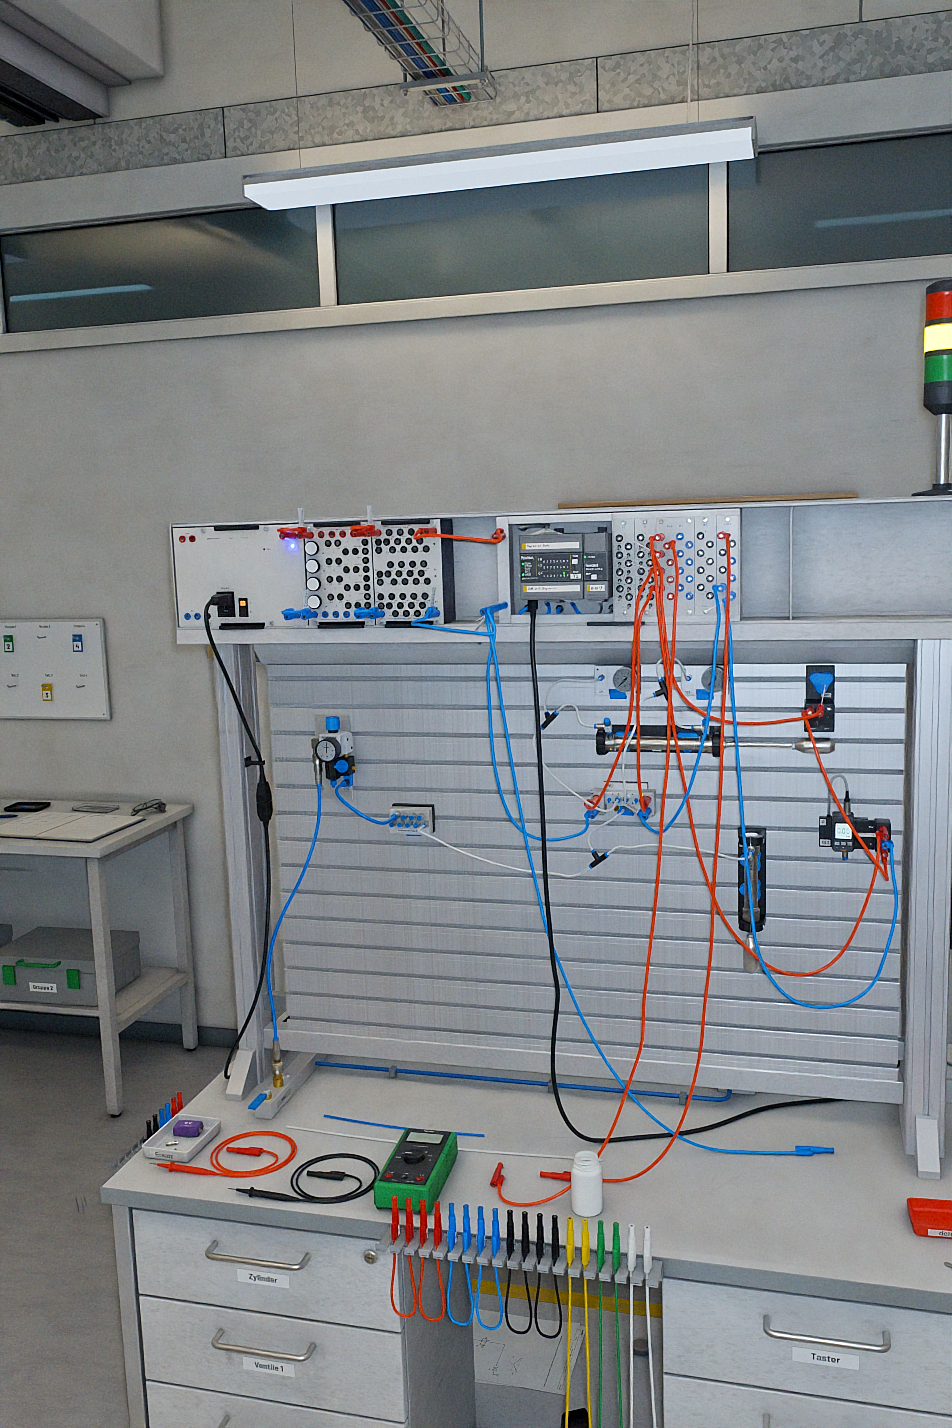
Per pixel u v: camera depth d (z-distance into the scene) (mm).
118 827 3903
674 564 1850
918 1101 1952
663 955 2083
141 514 4142
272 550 2019
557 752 2077
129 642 4229
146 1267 1974
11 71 3535
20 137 4026
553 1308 2645
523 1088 2244
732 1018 2068
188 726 4219
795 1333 1666
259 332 3923
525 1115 2141
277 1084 2212
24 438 4214
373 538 1970
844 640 1900
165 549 4139
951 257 3362
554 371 3708
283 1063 2382
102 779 4341
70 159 3992
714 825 2038
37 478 4225
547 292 3660
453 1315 2148
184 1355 1981
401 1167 1885
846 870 1981
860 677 1940
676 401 3628
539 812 2102
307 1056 2341
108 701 4271
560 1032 2154
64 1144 3704
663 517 1844
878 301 3443
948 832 1877
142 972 4306
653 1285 1660
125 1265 1984
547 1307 2649
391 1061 2376
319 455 3945
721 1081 2086
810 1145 2007
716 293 3535
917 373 3445
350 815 2209
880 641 1886
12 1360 2735
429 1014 2215
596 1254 1712
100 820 4005
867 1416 1692
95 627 4235
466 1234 1753
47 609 4294
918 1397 1669
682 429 3636
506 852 2129
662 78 3483
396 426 3863
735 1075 2078
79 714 4305
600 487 3725
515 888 2134
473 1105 2184
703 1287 1727
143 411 4082
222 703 2195
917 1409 1672
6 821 4084
